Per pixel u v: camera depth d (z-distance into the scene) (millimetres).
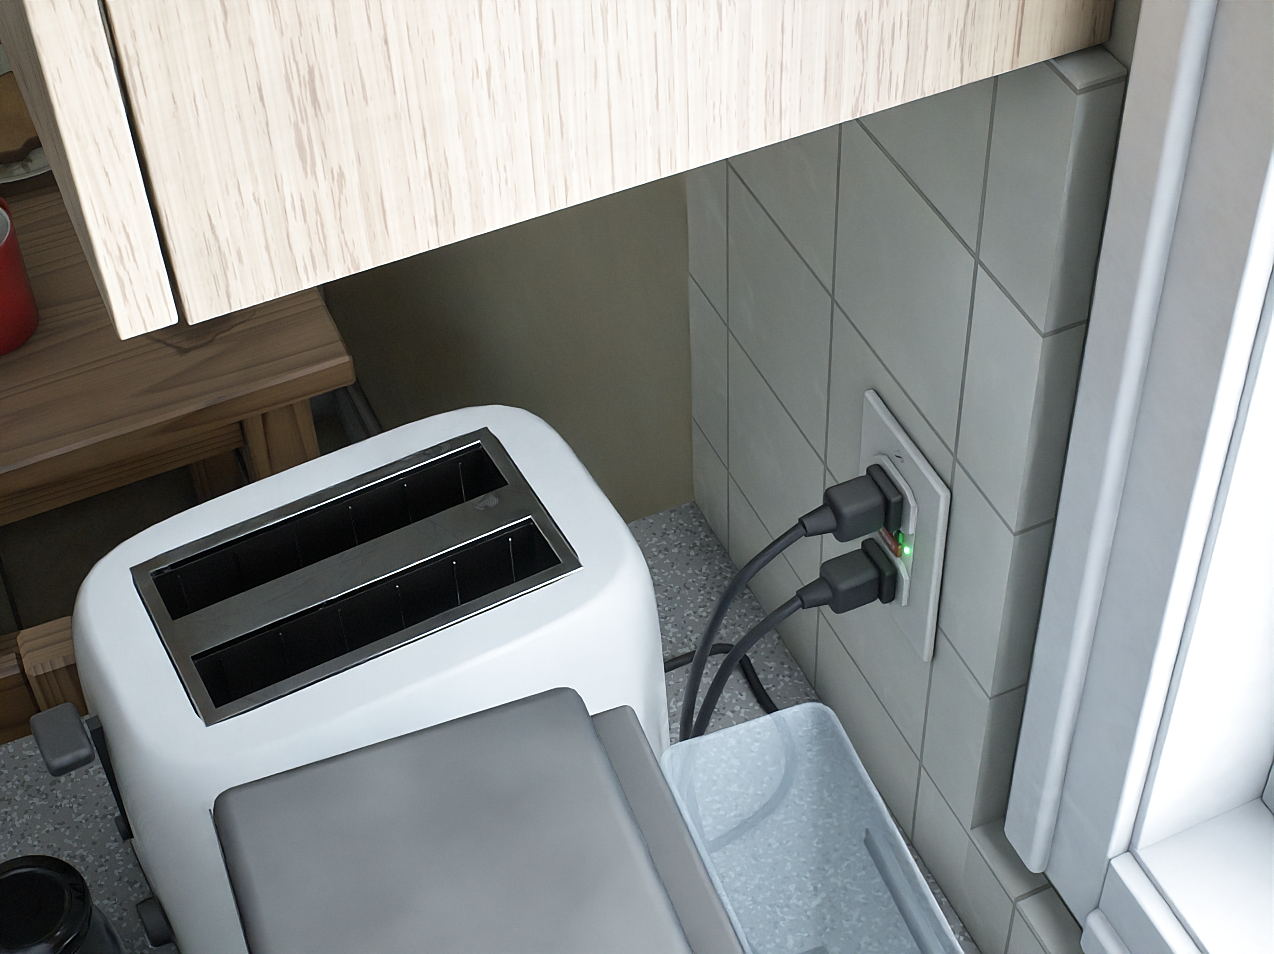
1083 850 893
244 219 586
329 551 1012
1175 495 721
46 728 939
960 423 849
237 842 703
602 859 693
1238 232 633
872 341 907
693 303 1120
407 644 931
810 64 635
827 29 628
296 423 1650
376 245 612
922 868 1063
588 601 944
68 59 530
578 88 604
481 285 1672
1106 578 791
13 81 1808
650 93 616
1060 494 829
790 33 623
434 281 1841
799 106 645
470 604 943
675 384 1267
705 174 1036
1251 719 829
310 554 1007
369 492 999
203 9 535
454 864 693
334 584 954
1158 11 621
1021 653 899
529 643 933
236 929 968
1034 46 669
